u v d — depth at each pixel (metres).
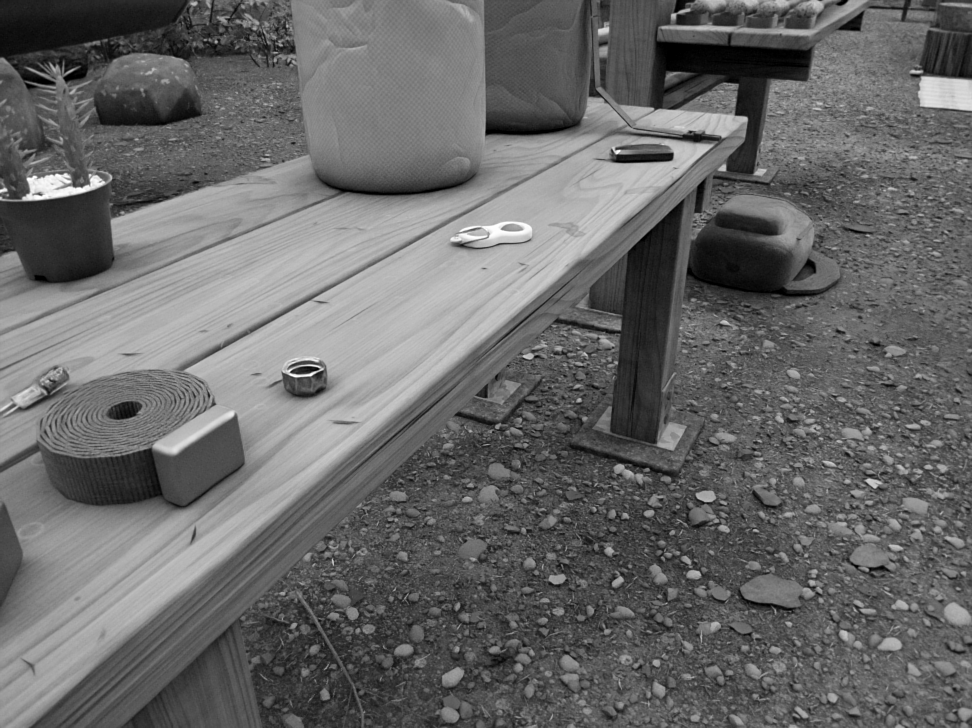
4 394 0.420
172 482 0.327
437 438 1.216
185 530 0.321
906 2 8.902
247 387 0.427
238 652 0.375
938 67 4.896
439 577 0.948
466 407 1.278
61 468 0.330
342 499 0.377
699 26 1.335
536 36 0.945
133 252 0.619
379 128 0.719
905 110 3.763
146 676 0.283
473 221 0.687
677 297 1.092
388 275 0.573
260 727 0.407
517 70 0.962
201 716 0.361
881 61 5.538
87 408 0.359
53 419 0.350
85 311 0.517
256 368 0.446
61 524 0.324
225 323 0.500
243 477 0.354
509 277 0.570
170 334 0.485
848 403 1.306
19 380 0.433
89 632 0.272
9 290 0.551
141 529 0.322
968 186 2.535
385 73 0.695
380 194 0.762
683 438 1.196
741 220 1.706
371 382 0.432
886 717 0.764
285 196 0.758
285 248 0.625
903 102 3.972
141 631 0.277
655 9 1.317
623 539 1.006
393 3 0.668
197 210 0.719
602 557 0.976
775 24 1.337
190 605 0.296
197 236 0.653
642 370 1.135
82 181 0.560
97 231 0.564
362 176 0.747
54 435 0.338
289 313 0.514
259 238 0.647
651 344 1.110
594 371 1.409
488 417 1.252
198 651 0.306
